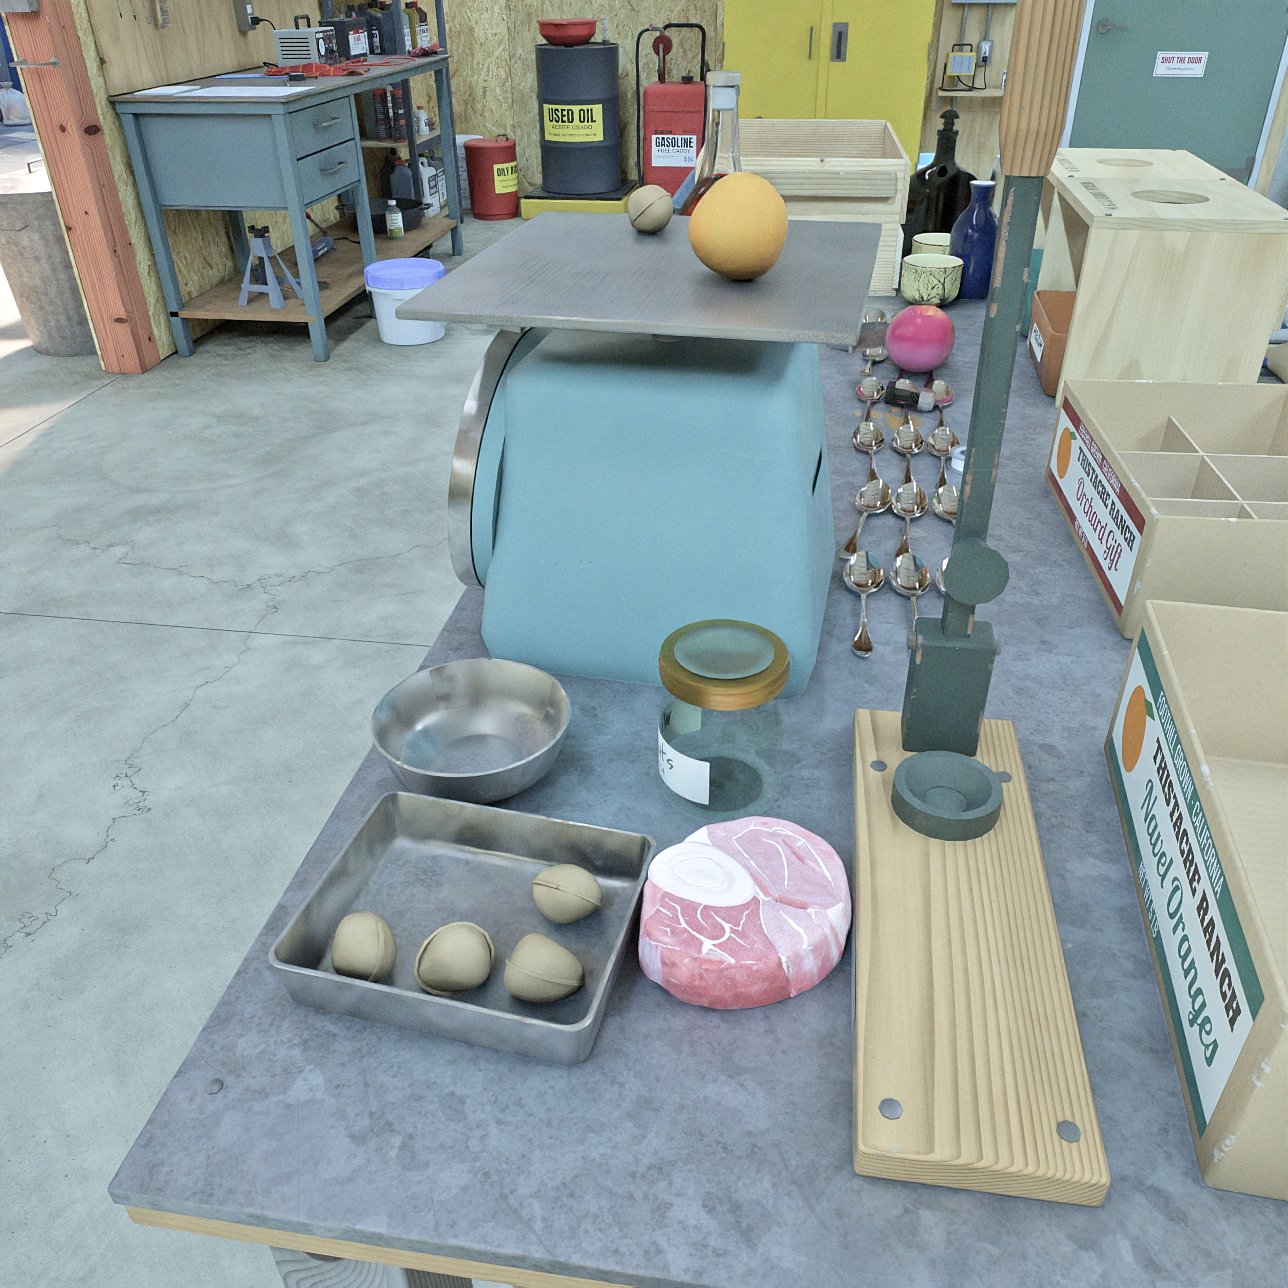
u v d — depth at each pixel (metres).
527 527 0.718
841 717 0.720
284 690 2.260
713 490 0.679
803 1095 0.482
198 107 3.650
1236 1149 0.427
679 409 0.663
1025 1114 0.451
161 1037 1.536
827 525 0.819
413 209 5.144
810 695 0.742
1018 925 0.539
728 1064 0.496
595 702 0.737
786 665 0.601
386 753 0.618
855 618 0.826
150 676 2.309
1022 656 0.780
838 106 5.826
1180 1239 0.426
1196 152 6.079
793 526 0.687
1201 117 5.984
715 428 0.663
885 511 0.983
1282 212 1.099
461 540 0.736
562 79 5.870
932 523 0.962
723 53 5.768
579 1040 0.479
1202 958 0.471
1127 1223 0.432
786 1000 0.526
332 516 2.960
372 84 4.290
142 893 1.773
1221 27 5.749
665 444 0.674
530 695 0.696
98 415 3.636
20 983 1.619
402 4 6.075
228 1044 0.508
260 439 3.438
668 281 0.654
